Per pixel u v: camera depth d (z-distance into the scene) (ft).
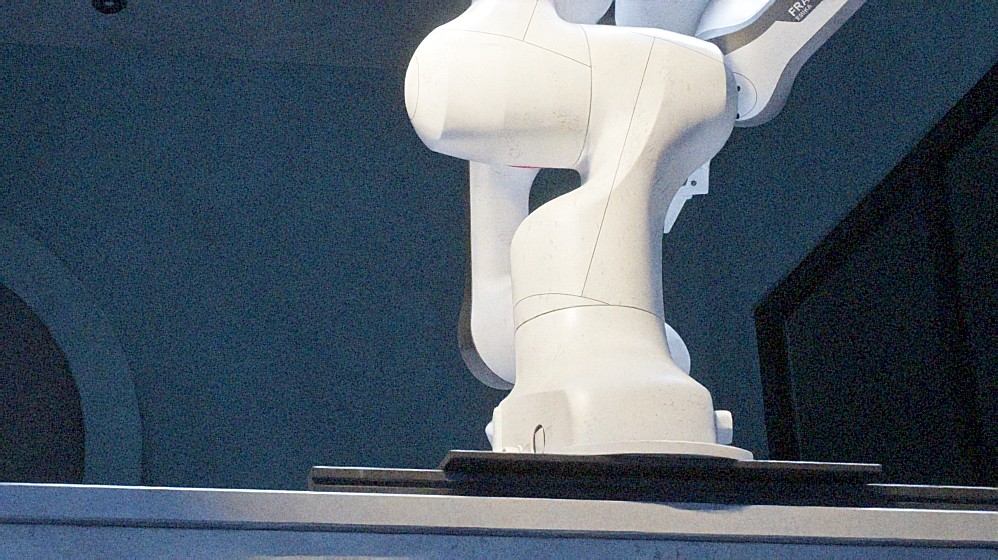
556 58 5.466
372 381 20.920
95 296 20.688
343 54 21.994
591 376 4.931
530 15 5.554
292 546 4.587
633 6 6.891
